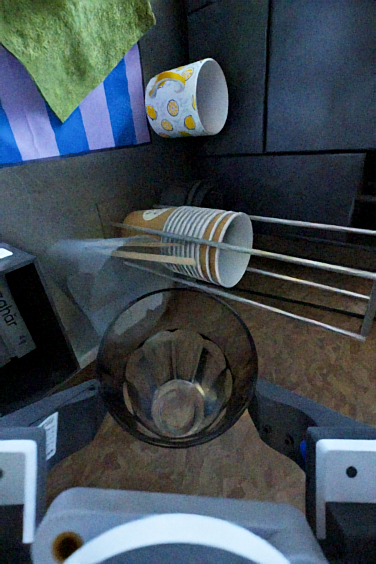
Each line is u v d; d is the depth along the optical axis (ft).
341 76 0.928
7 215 0.819
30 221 0.876
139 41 1.047
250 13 1.015
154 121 1.138
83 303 1.117
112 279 1.214
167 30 1.143
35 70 0.749
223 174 1.379
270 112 1.114
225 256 1.087
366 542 0.195
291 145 1.119
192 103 0.984
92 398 0.391
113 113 1.023
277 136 1.138
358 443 0.230
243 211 1.399
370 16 0.833
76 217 1.004
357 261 2.115
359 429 0.251
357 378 1.187
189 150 1.437
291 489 0.856
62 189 0.937
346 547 0.195
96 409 0.398
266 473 0.900
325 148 1.047
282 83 1.044
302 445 0.345
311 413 0.341
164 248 0.982
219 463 0.941
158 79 0.936
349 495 0.221
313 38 0.933
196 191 1.237
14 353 0.832
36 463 0.231
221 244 0.785
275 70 1.040
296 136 1.092
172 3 1.133
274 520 0.166
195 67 0.966
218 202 1.372
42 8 0.735
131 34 0.985
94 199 1.048
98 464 0.977
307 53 0.959
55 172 0.904
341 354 1.314
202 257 0.881
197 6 1.118
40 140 0.840
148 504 0.167
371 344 1.351
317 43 0.932
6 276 0.844
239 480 0.890
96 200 1.056
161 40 1.129
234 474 0.907
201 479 0.903
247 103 1.156
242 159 1.280
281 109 1.084
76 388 0.418
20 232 0.859
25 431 0.241
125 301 1.229
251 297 1.823
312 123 1.038
